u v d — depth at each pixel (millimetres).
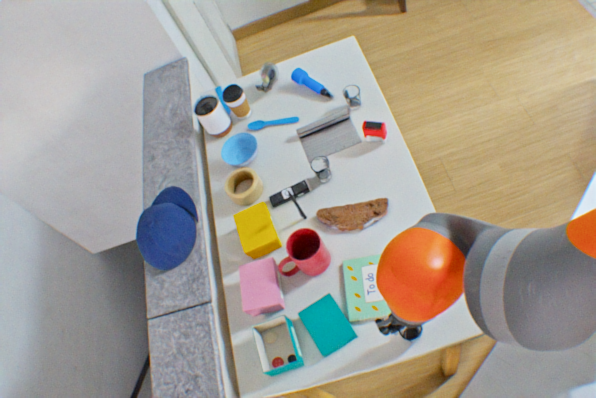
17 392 1601
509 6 2306
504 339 458
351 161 1195
